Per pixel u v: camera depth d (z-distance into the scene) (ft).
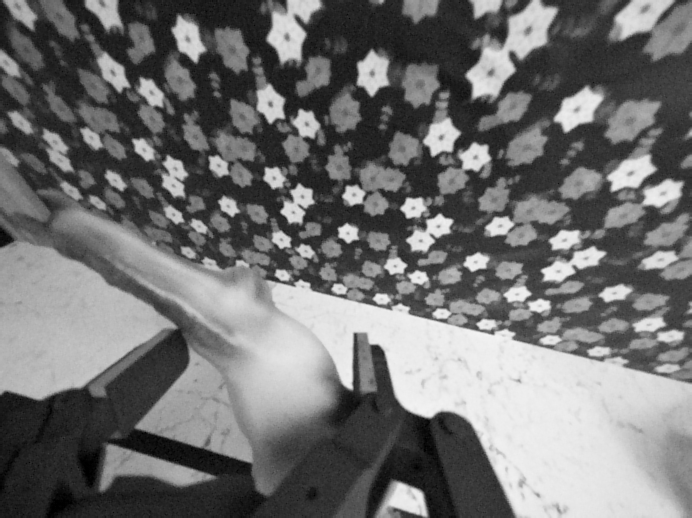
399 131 0.668
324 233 0.950
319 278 1.127
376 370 0.309
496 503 0.167
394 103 0.629
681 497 0.789
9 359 0.837
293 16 0.560
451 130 0.642
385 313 1.160
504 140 0.633
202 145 0.812
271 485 0.284
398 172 0.740
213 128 0.767
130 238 0.319
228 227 1.032
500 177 0.693
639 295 0.850
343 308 1.152
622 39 0.486
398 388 0.921
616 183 0.647
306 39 0.581
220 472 0.696
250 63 0.635
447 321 1.143
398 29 0.539
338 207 0.861
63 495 0.188
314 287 1.177
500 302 1.000
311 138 0.727
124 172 0.952
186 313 0.315
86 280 1.093
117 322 0.973
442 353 1.047
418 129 0.656
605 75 0.522
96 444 0.254
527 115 0.591
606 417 0.939
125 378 0.279
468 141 0.651
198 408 0.799
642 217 0.688
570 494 0.759
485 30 0.514
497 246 0.836
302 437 0.292
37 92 0.809
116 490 0.175
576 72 0.528
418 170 0.725
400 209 0.819
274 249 1.063
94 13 0.635
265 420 0.310
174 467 0.693
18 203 1.110
